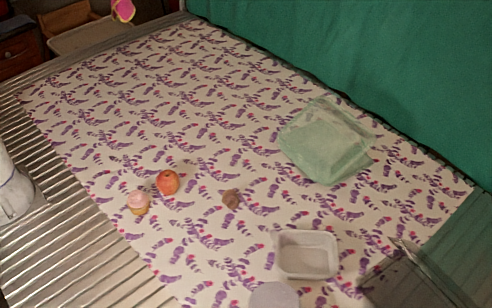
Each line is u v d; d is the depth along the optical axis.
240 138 1.289
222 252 1.024
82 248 1.019
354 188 1.173
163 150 1.246
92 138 1.277
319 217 1.102
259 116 1.362
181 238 1.046
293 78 1.518
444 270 1.011
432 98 1.184
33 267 0.982
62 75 1.516
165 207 1.107
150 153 1.236
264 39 1.629
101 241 1.033
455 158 1.242
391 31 1.157
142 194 1.064
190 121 1.336
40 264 0.994
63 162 1.211
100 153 1.233
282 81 1.502
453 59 1.056
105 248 1.026
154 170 1.192
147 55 1.606
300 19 1.408
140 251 1.017
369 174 1.211
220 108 1.384
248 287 0.966
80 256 1.002
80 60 1.598
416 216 1.117
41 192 1.115
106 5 2.524
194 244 1.036
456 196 1.172
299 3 1.365
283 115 1.370
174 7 2.592
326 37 1.374
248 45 1.672
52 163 1.205
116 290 0.949
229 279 0.977
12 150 1.245
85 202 1.111
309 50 1.483
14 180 1.018
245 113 1.370
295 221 1.091
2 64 1.866
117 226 1.062
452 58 1.057
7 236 1.041
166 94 1.431
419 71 1.166
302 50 1.501
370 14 1.182
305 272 0.993
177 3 2.545
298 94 1.452
